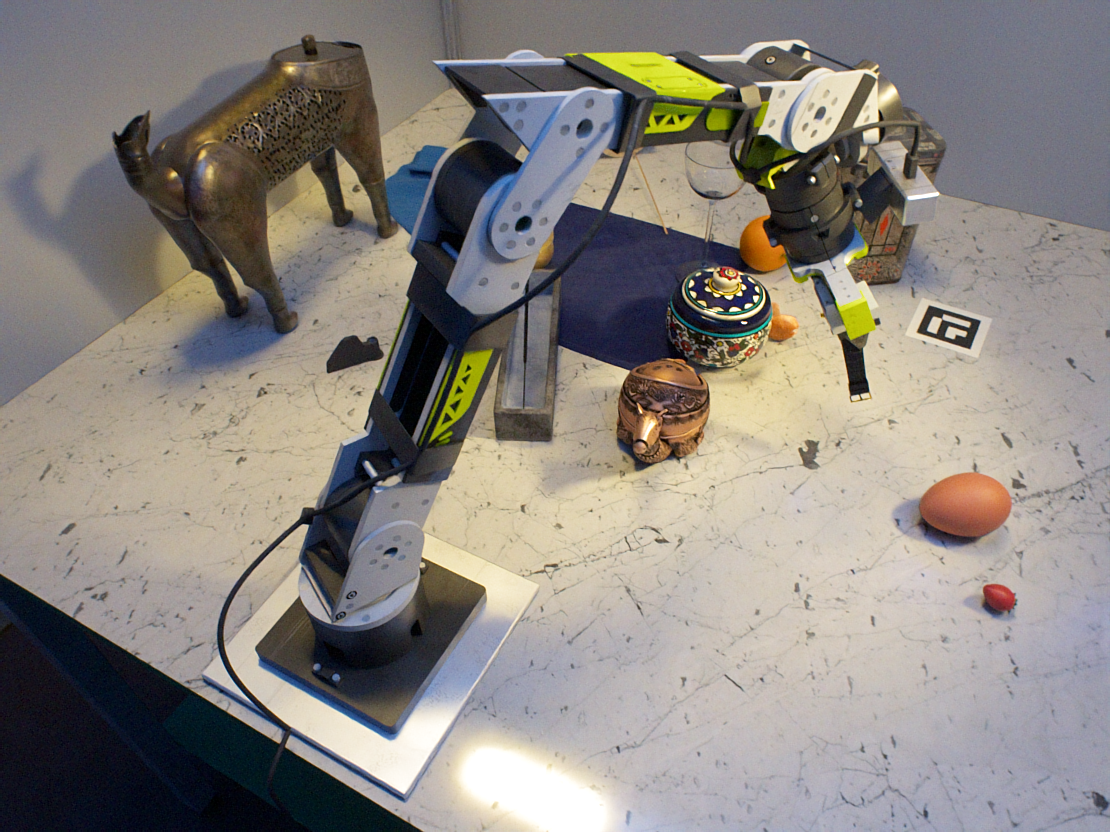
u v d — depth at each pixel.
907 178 0.640
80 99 0.880
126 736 1.210
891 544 0.765
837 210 0.655
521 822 0.600
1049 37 1.009
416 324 0.556
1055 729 0.641
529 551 0.767
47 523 0.801
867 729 0.643
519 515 0.797
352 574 0.586
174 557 0.770
